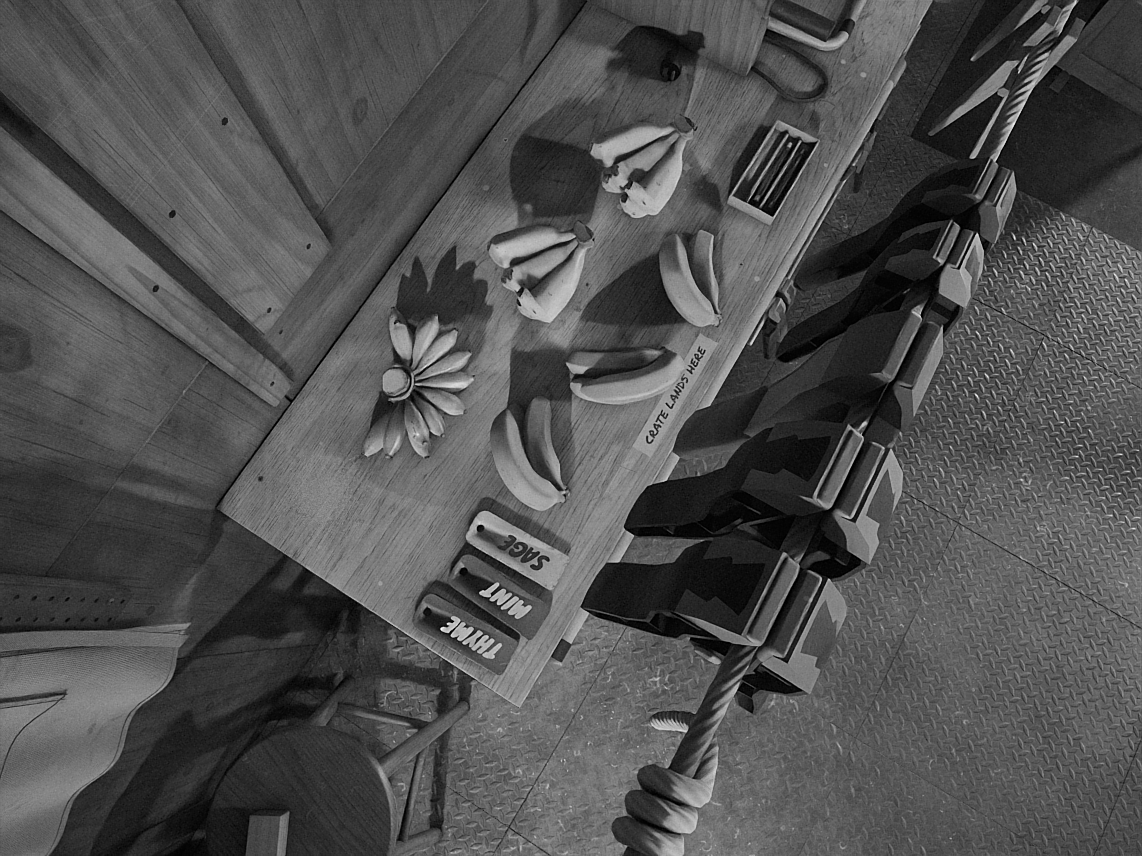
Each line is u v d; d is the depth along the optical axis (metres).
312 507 0.996
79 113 0.517
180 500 0.915
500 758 1.727
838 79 1.165
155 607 0.996
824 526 0.211
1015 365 1.965
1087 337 1.984
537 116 1.151
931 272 0.235
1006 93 0.296
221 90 0.622
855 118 1.146
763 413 0.285
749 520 0.244
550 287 0.974
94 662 0.770
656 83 1.165
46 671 0.700
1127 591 1.810
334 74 0.754
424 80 0.912
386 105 0.866
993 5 2.271
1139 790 1.693
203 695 1.307
